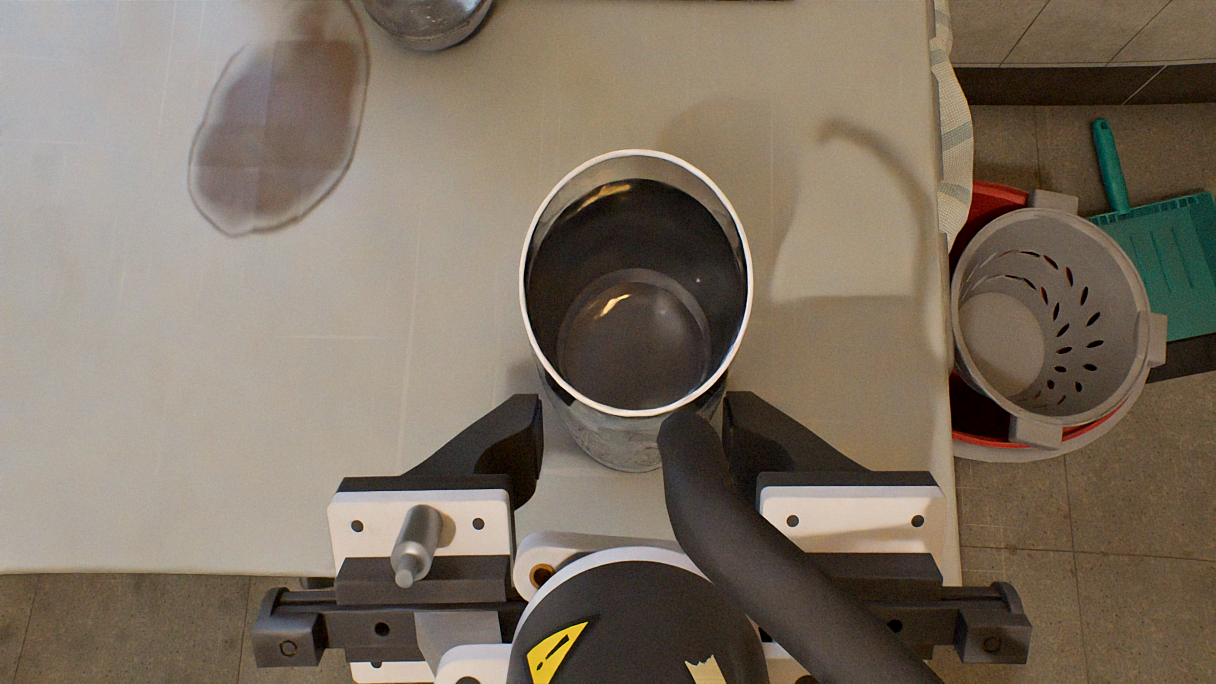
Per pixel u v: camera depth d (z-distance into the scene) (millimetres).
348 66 373
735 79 368
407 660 191
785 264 349
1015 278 1043
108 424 342
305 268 354
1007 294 1065
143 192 363
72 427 343
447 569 187
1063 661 1121
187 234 359
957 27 1109
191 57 377
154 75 375
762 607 63
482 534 189
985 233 948
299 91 371
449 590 184
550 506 331
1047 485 1168
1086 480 1169
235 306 352
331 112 369
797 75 367
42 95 374
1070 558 1148
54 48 379
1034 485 1169
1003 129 1282
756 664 153
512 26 376
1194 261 1226
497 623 181
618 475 333
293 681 1139
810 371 340
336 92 371
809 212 354
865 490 186
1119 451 1176
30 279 356
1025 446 918
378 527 188
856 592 183
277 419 341
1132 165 1264
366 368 345
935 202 354
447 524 188
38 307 354
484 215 357
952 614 182
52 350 350
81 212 362
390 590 185
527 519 330
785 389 338
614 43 373
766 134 362
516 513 330
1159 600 1134
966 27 1109
